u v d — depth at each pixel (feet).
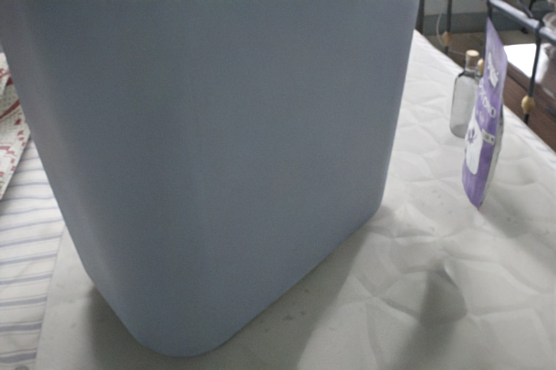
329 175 1.271
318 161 1.202
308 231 1.315
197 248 1.006
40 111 0.913
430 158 1.915
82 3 0.655
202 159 0.900
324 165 1.231
